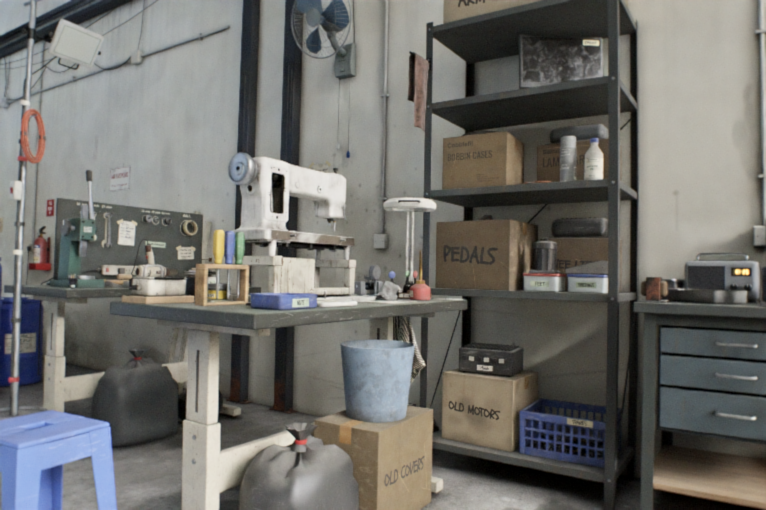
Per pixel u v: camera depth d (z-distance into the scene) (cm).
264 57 389.6
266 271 380.3
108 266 318.6
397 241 325.1
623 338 257.0
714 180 239.3
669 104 250.0
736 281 213.2
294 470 163.5
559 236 254.4
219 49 415.6
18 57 594.2
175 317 154.5
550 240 253.4
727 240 235.8
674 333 193.4
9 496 131.8
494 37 266.8
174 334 402.3
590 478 216.9
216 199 410.3
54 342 275.7
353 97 346.3
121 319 469.3
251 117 387.5
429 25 263.5
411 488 207.9
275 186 201.6
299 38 341.0
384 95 331.0
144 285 166.1
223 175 407.3
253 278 386.7
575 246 247.4
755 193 230.8
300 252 364.5
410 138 323.0
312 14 321.2
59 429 146.3
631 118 255.8
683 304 189.3
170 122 443.6
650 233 252.5
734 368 183.1
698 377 188.8
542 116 268.5
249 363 385.7
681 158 246.6
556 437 232.0
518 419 246.4
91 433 149.8
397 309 192.0
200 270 162.4
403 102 326.5
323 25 331.3
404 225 323.0
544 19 246.1
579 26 251.9
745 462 216.6
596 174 228.8
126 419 278.7
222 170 408.1
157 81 455.4
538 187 232.9
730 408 183.2
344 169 347.8
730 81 237.1
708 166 240.7
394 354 200.6
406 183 323.3
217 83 415.1
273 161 187.9
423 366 249.5
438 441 255.0
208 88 420.4
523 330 282.8
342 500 172.2
